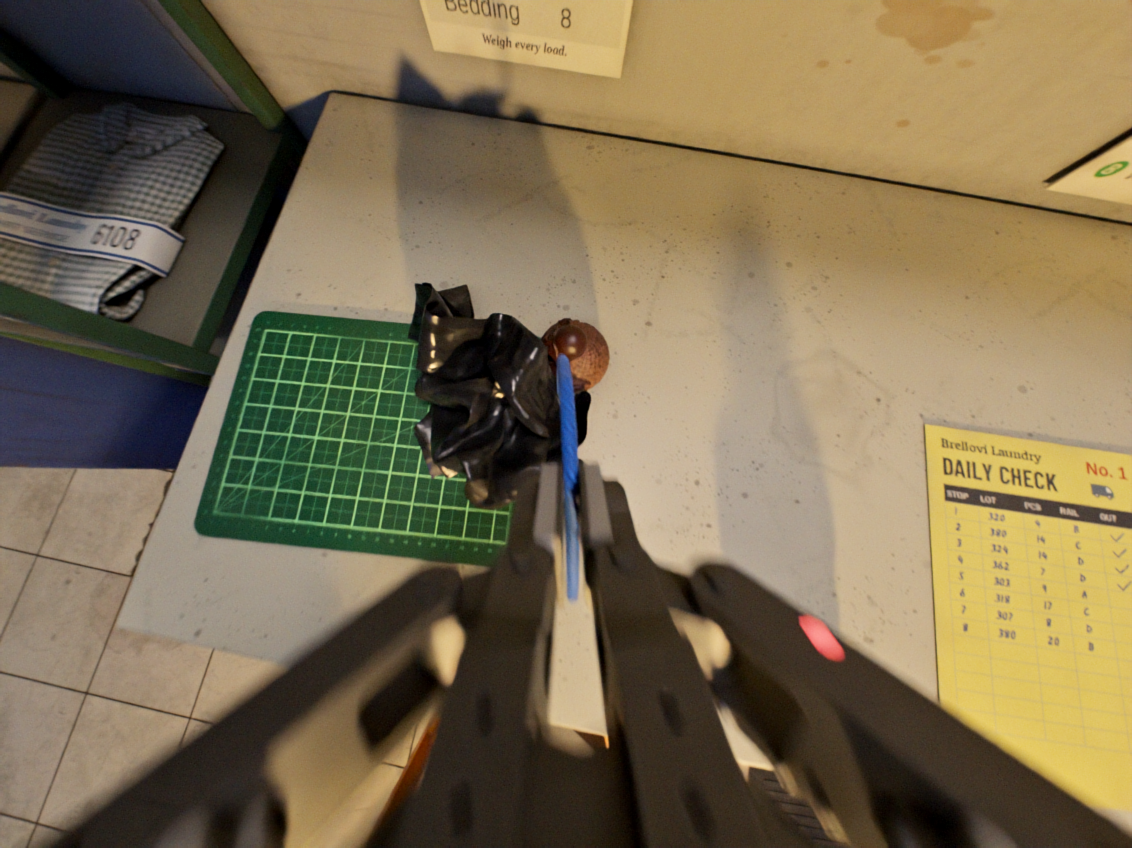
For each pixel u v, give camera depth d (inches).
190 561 12.15
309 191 15.24
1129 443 13.25
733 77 13.07
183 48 15.91
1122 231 15.17
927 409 13.46
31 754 38.78
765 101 13.64
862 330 14.11
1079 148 13.06
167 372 26.04
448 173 15.48
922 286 14.53
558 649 11.69
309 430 12.98
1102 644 11.77
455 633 2.66
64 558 43.02
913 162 14.77
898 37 11.13
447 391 10.55
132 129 17.93
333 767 2.08
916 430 13.29
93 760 38.73
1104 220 15.52
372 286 14.33
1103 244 15.03
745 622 2.36
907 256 14.82
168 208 16.62
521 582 2.72
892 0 10.37
